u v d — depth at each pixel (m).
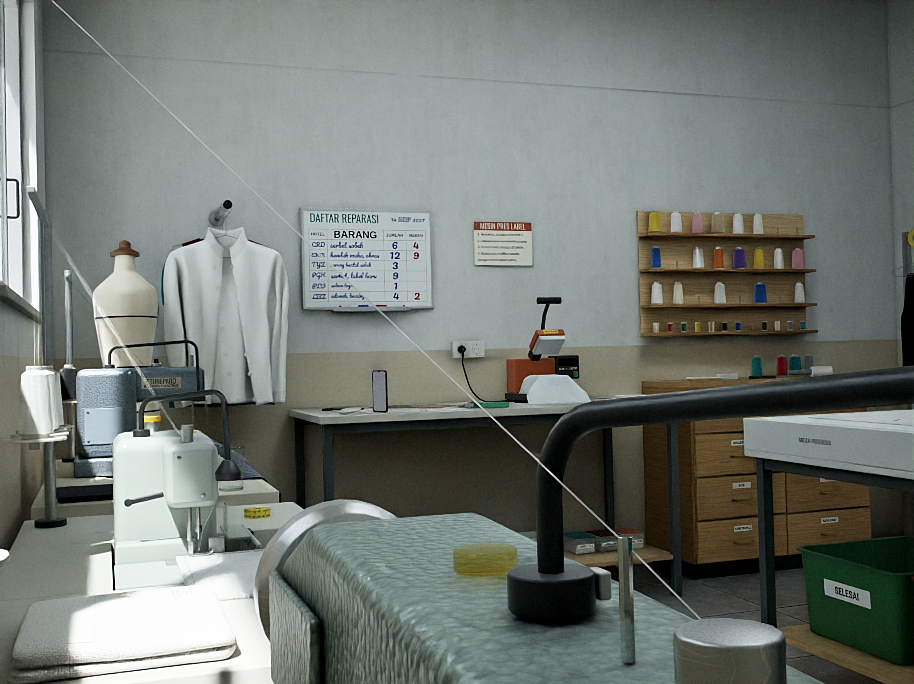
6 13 3.696
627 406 0.293
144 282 3.742
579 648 0.292
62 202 4.340
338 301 4.692
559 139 5.100
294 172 4.665
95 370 2.895
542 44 5.084
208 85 4.550
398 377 4.798
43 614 1.184
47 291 2.021
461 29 4.947
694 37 5.369
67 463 3.283
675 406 0.279
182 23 4.521
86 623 1.127
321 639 0.450
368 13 4.798
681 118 5.331
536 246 5.044
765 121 5.498
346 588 0.401
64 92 4.354
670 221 5.268
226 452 1.578
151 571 1.541
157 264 4.459
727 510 4.804
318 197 4.698
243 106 4.598
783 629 3.267
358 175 4.762
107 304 3.668
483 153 4.967
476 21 4.973
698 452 4.762
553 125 5.092
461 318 4.907
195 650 1.079
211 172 4.544
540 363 4.763
